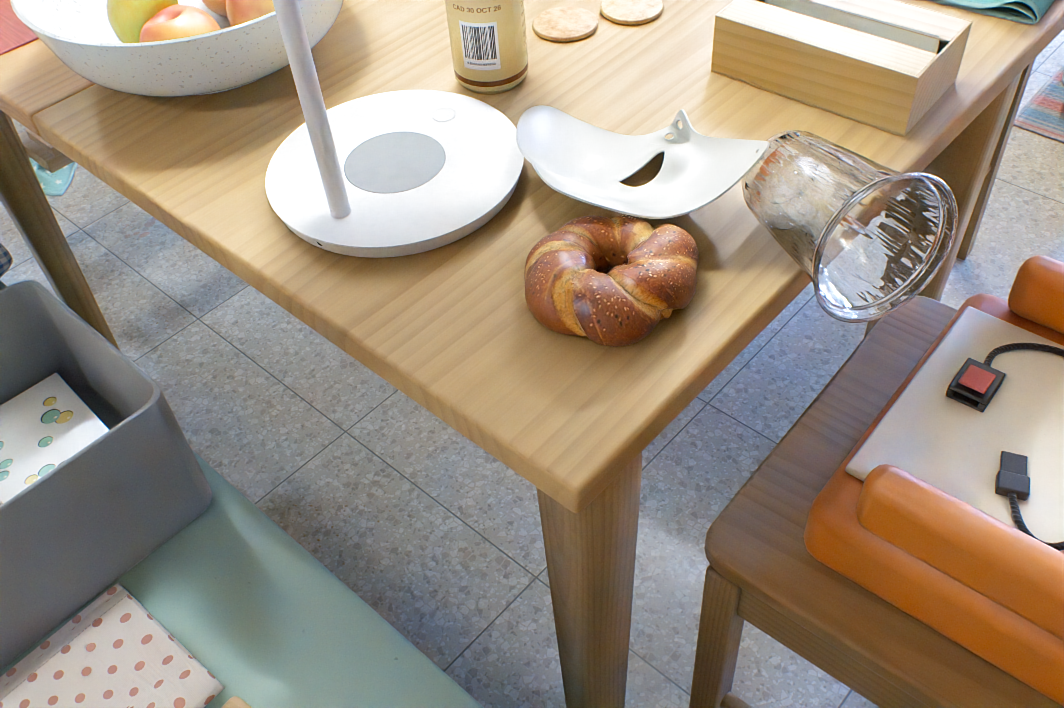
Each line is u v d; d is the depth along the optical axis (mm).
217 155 770
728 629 884
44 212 1430
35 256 1486
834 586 803
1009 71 793
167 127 802
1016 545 663
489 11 750
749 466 1452
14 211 1398
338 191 665
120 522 817
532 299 604
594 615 788
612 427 560
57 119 821
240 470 1505
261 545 864
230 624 813
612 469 553
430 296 644
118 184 769
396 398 1586
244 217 714
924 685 742
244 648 797
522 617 1307
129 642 795
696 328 610
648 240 617
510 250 671
